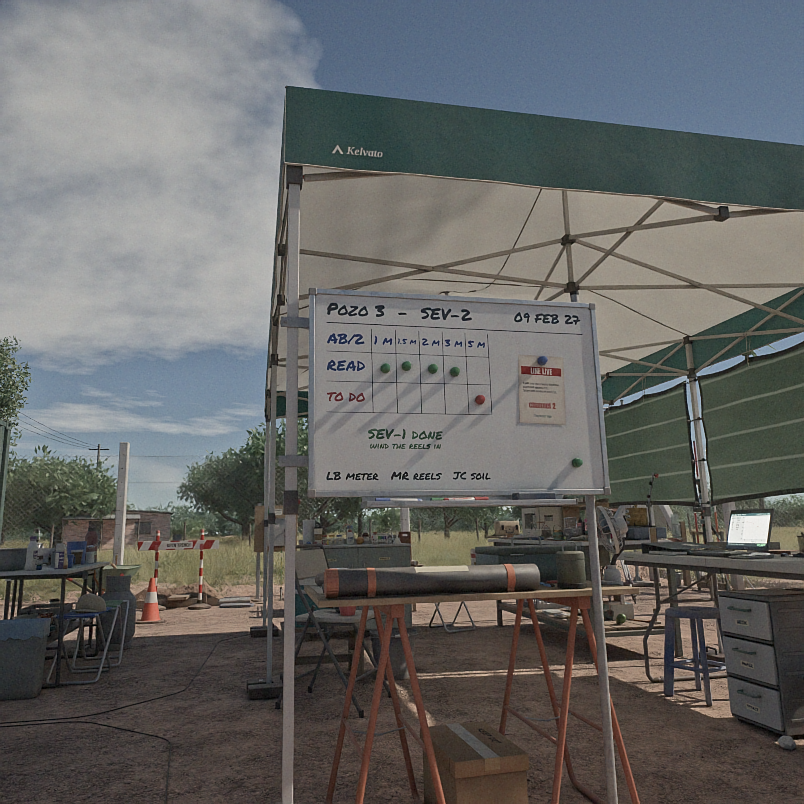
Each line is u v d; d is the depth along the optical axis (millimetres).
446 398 1925
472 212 3891
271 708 3448
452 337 1966
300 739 2926
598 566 1940
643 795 2249
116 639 5249
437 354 1946
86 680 4195
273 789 2365
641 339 5101
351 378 1878
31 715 3404
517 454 1936
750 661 2968
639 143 2246
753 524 3448
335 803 2233
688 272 4094
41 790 2398
